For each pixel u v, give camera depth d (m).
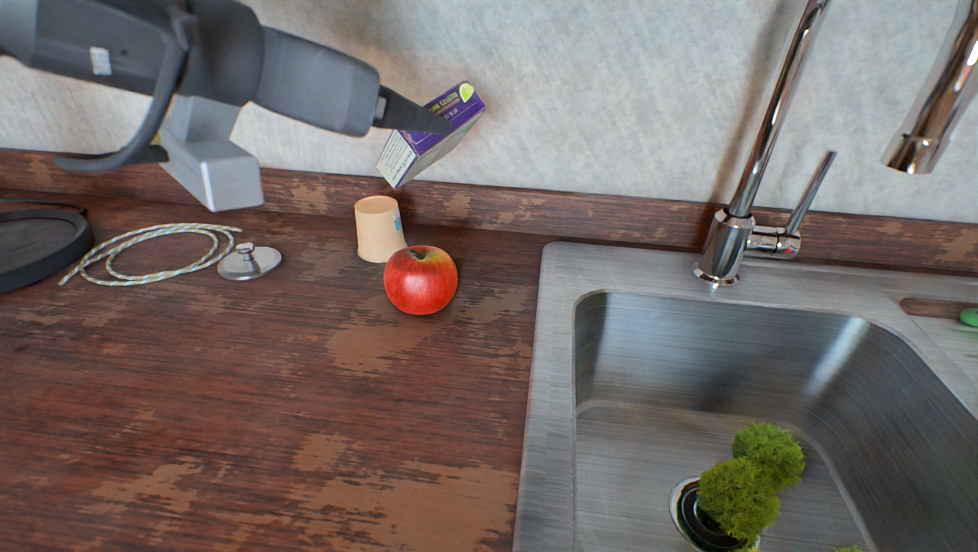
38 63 0.173
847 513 0.479
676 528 0.461
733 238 0.483
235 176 0.216
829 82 0.482
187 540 0.279
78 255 0.527
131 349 0.412
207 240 0.574
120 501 0.297
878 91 0.481
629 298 0.508
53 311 0.452
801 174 0.540
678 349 0.536
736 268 0.509
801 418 0.558
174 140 0.224
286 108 0.218
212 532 0.283
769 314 0.497
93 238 0.562
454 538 0.284
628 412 0.580
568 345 0.428
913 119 0.246
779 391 0.549
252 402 0.367
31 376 0.382
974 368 0.427
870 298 0.505
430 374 0.397
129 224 0.602
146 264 0.525
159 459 0.323
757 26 0.461
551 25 0.484
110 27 0.174
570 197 0.575
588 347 0.541
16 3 0.157
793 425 0.566
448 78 0.528
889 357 0.466
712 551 0.442
